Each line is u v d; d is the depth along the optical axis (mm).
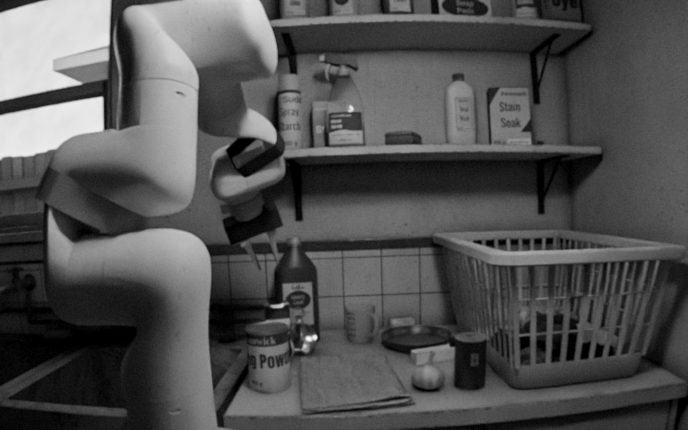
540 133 1251
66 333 1299
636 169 922
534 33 1060
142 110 416
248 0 478
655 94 815
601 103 1043
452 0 1075
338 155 1072
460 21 1014
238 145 831
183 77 436
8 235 1297
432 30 1077
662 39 758
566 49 1190
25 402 836
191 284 419
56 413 805
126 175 411
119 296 406
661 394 737
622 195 991
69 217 423
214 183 805
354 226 1302
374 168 1280
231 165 812
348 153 1062
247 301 1329
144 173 413
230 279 1323
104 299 408
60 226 416
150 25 432
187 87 441
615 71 956
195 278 423
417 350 1002
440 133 1262
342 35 1110
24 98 1329
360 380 890
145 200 425
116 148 411
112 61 1245
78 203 413
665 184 819
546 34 1060
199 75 608
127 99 421
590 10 1019
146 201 426
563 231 1202
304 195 1295
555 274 1227
